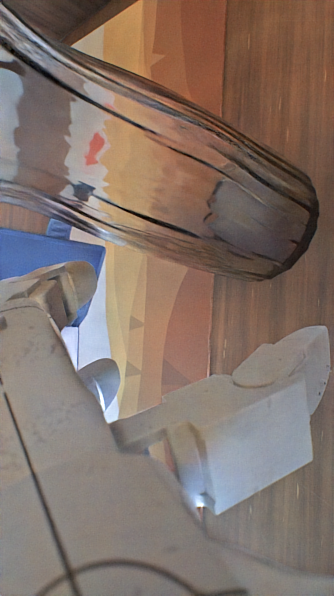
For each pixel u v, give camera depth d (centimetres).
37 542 5.5
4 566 5.4
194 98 32.2
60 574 5.0
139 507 6.1
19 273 33.4
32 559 5.3
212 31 31.4
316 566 24.2
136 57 37.1
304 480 25.0
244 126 29.4
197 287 31.0
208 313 30.1
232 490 11.1
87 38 42.4
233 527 28.1
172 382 32.1
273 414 11.3
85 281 21.0
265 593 5.3
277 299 26.9
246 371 12.6
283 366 12.5
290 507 25.5
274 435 11.4
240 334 28.6
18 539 5.7
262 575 5.5
